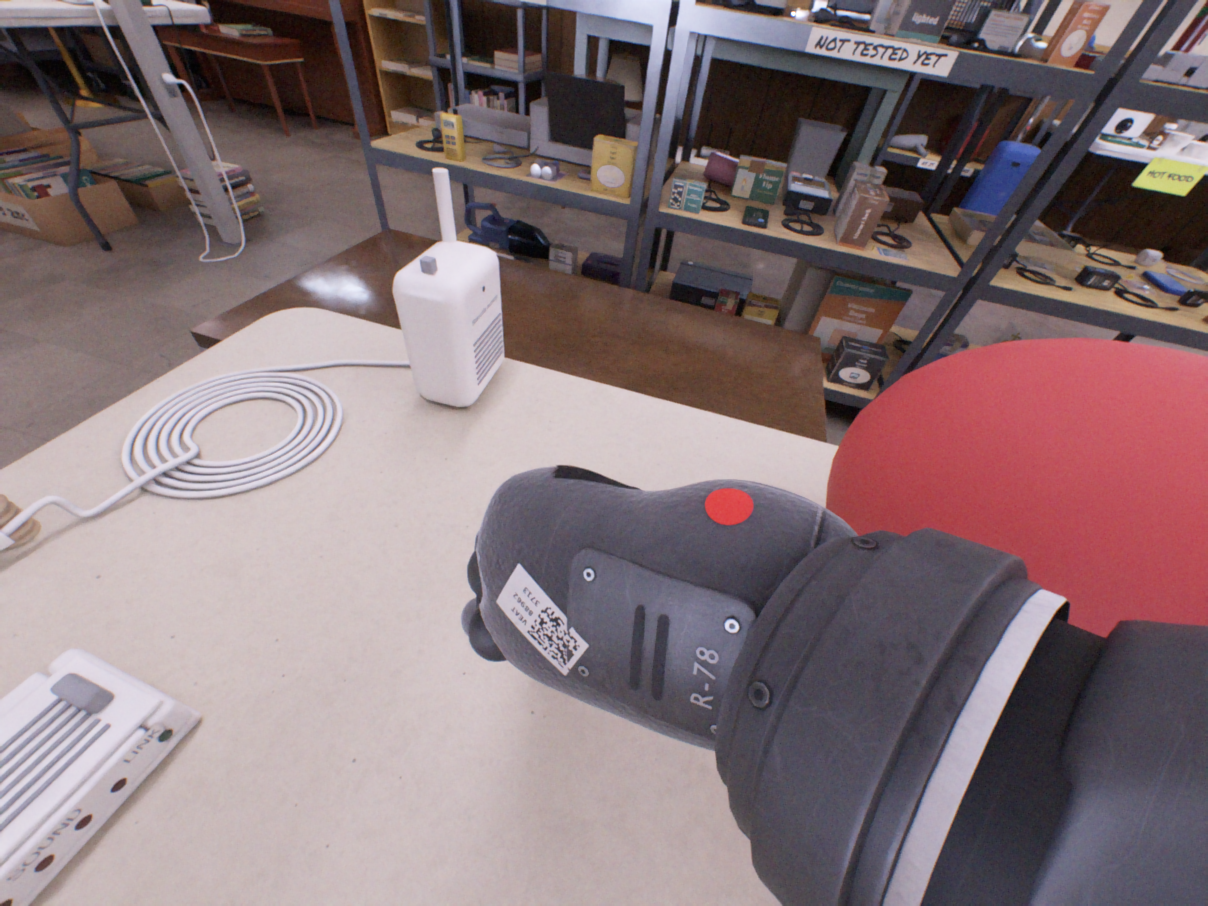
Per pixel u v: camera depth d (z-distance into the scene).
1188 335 1.162
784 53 2.396
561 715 0.222
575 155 1.482
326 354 0.392
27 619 0.223
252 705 0.210
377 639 0.236
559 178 1.386
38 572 0.239
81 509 0.259
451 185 2.844
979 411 0.175
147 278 1.743
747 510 0.088
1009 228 1.129
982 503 0.157
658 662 0.090
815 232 1.309
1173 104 0.912
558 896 0.178
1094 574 0.136
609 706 0.106
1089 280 1.256
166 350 1.473
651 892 0.182
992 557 0.065
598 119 1.385
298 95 3.426
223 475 0.289
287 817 0.185
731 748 0.068
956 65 0.954
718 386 0.937
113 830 0.176
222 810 0.184
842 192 1.422
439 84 3.007
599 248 2.443
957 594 0.059
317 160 2.869
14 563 0.241
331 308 0.966
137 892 0.166
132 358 1.428
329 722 0.209
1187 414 0.147
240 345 0.386
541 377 0.405
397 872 0.178
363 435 0.333
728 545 0.086
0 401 1.249
